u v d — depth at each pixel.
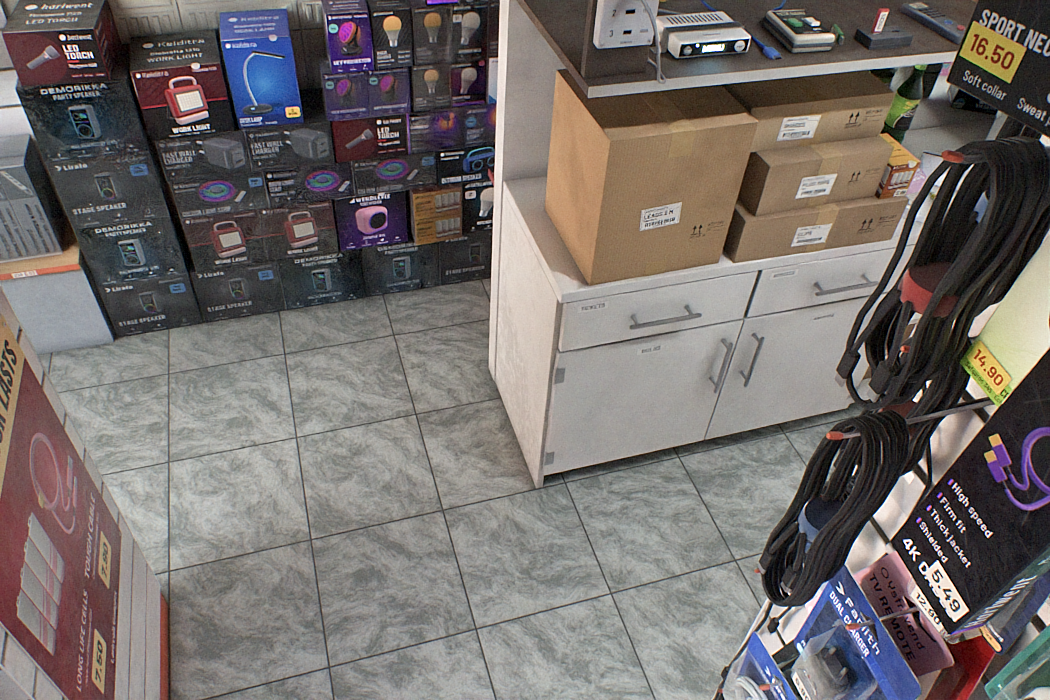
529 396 2.026
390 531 2.017
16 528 1.069
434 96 2.212
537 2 1.527
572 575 1.954
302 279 2.508
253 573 1.917
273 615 1.845
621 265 1.632
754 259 1.730
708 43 1.367
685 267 1.696
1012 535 0.394
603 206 1.509
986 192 0.521
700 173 1.527
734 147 1.508
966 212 0.452
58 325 2.339
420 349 2.479
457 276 2.686
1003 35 0.348
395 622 1.847
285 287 2.510
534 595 1.912
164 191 2.221
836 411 2.377
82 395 2.283
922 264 0.462
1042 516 0.374
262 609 1.854
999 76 0.354
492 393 2.364
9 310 1.193
